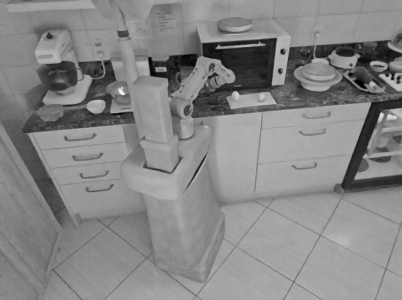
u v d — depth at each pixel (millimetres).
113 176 1884
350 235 2048
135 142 1740
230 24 1673
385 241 2005
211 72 1368
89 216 2185
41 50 1554
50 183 2506
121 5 994
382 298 1715
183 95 1318
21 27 1792
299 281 1803
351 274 1830
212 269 1874
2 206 1364
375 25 2081
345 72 1986
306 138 1897
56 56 1572
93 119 1599
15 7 1491
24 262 1478
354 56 1995
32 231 1596
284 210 2229
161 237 1555
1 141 1407
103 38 1895
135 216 2214
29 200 1599
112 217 2211
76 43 1892
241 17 1779
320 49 2131
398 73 1929
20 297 1428
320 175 2140
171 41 1964
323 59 2039
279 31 1713
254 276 1833
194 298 1738
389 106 1771
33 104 2115
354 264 1881
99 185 1917
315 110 1766
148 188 1273
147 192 1295
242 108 1654
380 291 1746
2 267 1319
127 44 1085
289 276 1828
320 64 1830
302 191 2328
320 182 2189
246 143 1857
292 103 1685
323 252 1951
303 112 1764
